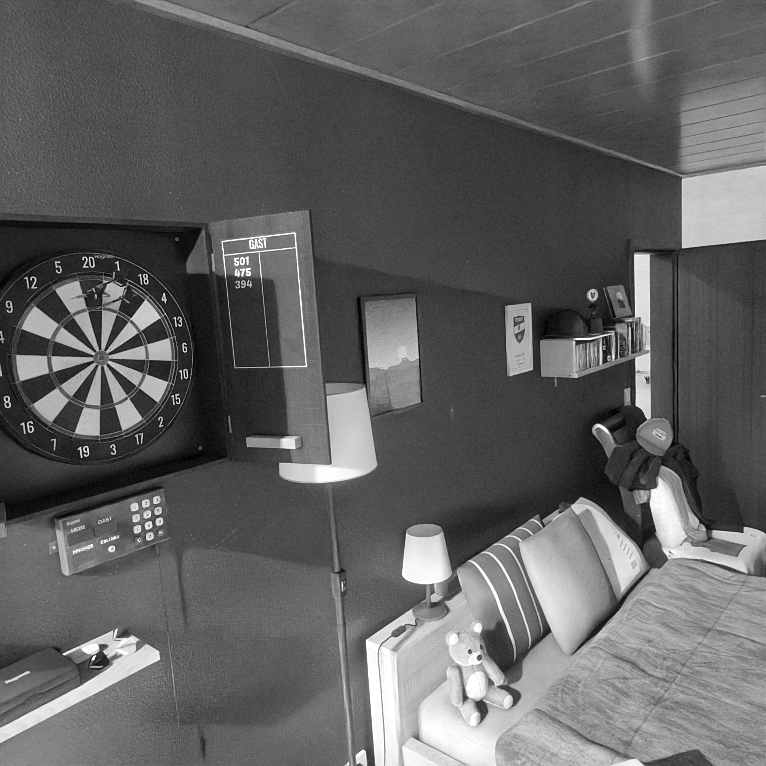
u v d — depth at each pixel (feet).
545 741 5.635
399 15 5.132
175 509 4.964
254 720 5.653
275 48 5.439
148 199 4.688
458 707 6.489
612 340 10.367
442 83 6.898
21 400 3.932
